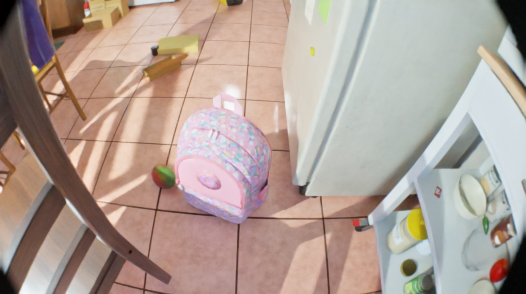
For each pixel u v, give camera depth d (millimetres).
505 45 282
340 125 718
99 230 362
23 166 537
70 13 1826
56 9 1714
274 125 1321
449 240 513
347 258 909
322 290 827
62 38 1999
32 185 506
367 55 532
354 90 616
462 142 760
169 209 995
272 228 981
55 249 419
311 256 914
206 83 1501
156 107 1352
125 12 2189
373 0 430
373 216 880
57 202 249
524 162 234
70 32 2022
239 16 2168
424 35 463
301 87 884
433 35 457
